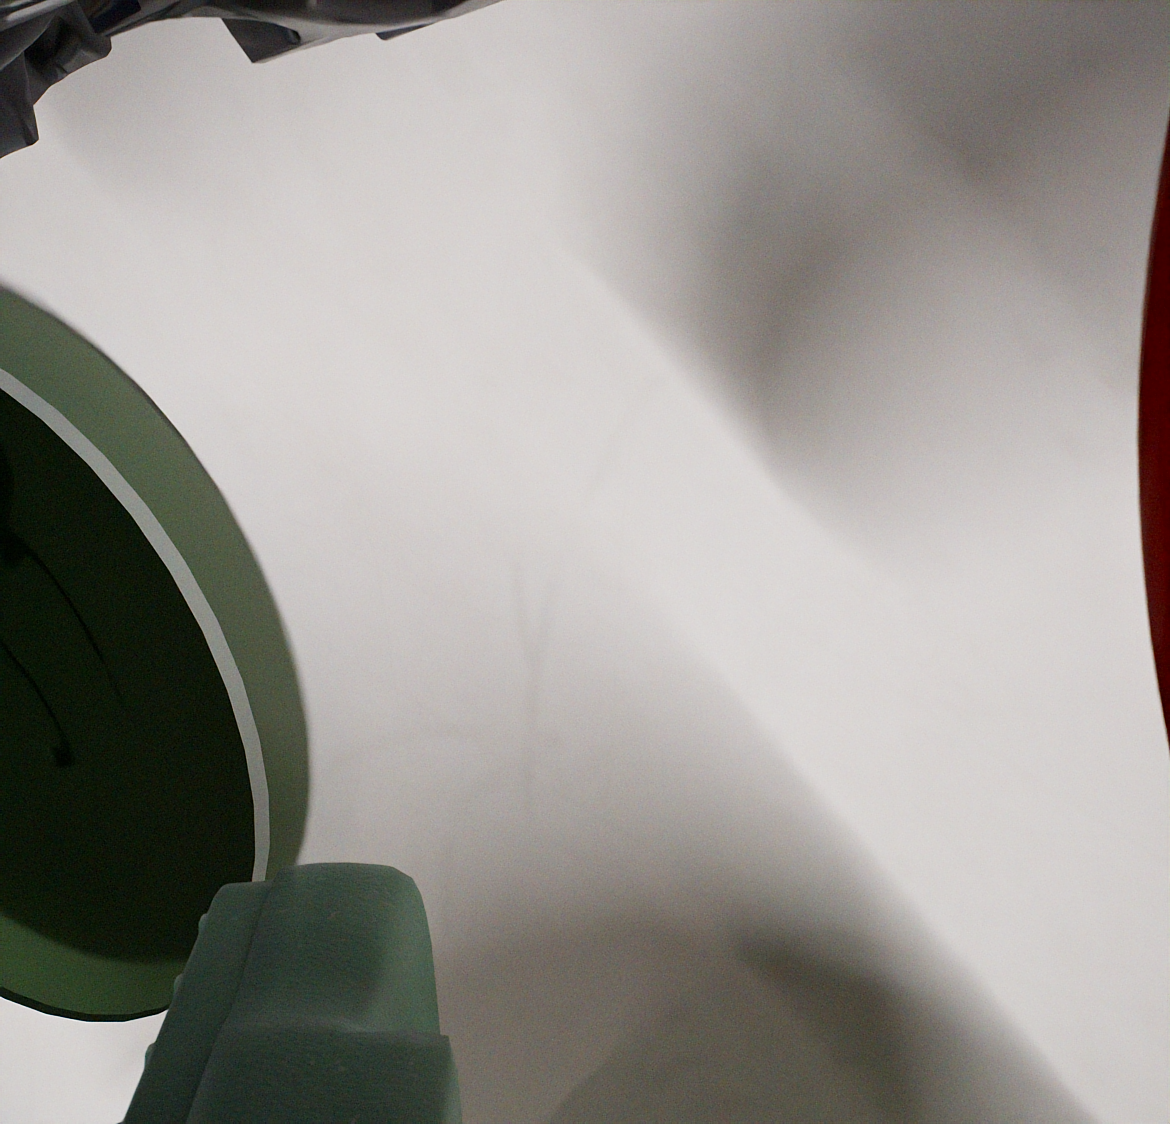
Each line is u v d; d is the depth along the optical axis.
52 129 0.196
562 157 0.171
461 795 0.203
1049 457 0.160
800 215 0.162
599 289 0.174
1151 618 0.080
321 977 0.125
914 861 0.180
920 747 0.176
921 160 0.156
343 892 0.136
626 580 0.184
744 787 0.186
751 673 0.181
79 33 0.160
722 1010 0.198
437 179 0.177
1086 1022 0.178
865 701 0.176
